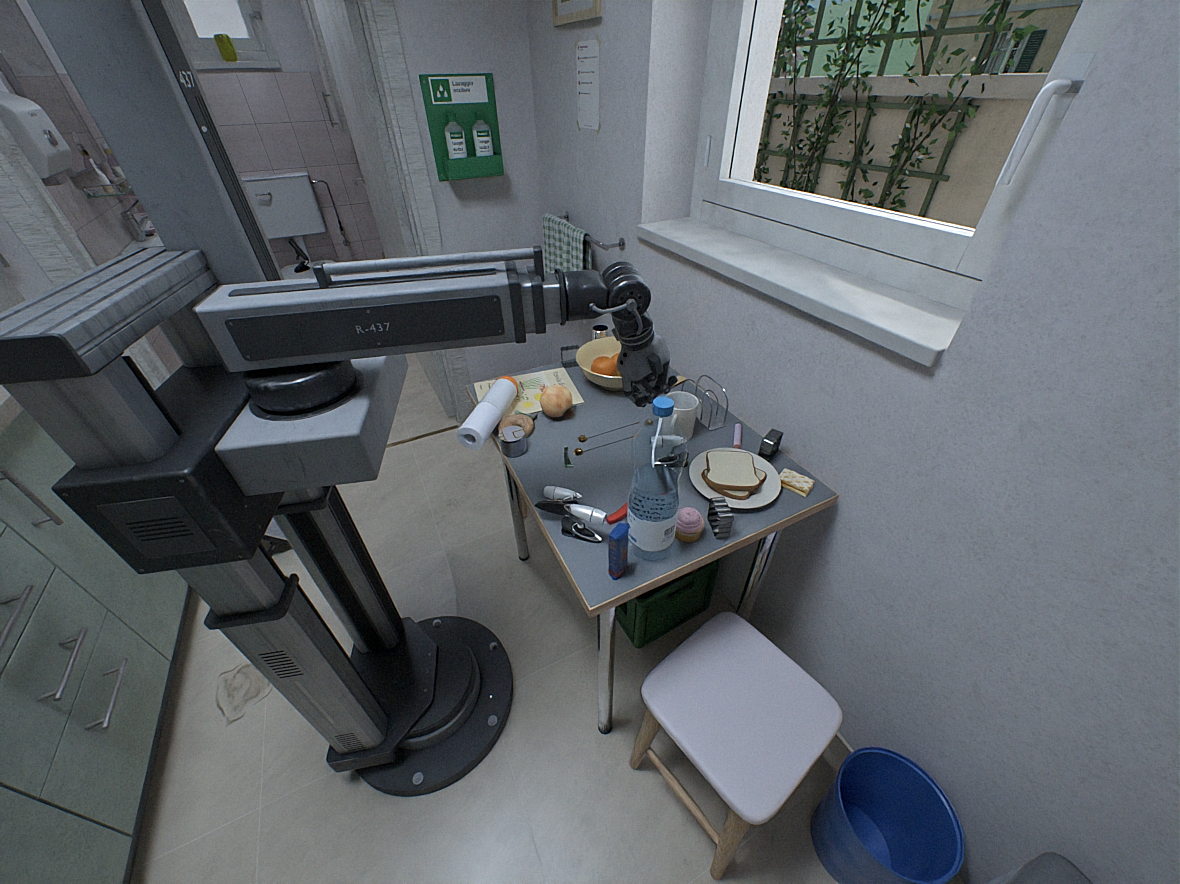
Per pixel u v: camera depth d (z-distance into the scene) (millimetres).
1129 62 480
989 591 762
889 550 912
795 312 950
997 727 817
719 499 873
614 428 1154
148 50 554
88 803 955
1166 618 578
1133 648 615
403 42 1505
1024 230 593
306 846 1109
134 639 1230
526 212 1970
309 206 3127
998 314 643
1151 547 571
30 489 1058
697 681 962
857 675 1091
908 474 830
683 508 868
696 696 939
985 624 784
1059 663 700
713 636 1036
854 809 1142
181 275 640
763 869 1062
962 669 845
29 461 1079
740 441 1084
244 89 2787
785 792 809
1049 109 655
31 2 516
